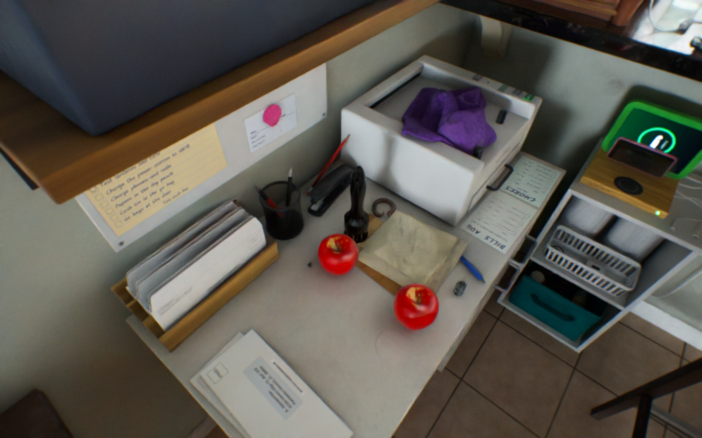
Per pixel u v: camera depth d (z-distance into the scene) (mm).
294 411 580
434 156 754
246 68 287
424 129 799
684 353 1445
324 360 642
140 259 666
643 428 994
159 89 243
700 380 913
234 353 636
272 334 670
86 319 639
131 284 590
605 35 788
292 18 305
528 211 881
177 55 242
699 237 965
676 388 976
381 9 369
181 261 614
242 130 693
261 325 680
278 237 800
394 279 742
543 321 1480
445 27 1138
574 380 1367
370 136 838
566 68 1196
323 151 953
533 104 881
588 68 1158
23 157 214
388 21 379
